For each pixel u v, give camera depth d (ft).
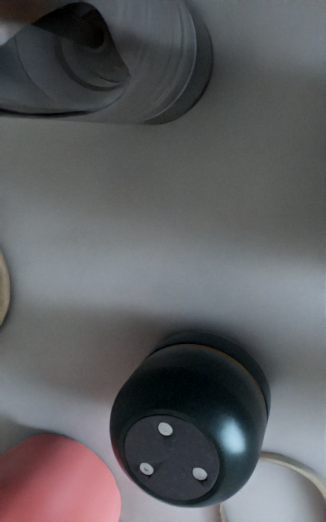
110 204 0.757
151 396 0.585
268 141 0.657
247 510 0.821
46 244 0.814
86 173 0.756
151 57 0.435
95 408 0.870
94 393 0.862
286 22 0.613
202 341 0.683
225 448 0.560
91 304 0.816
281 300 0.708
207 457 0.567
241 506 0.823
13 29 0.255
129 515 0.909
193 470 0.581
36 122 0.761
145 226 0.747
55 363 0.873
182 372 0.598
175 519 0.876
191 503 0.593
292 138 0.646
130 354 0.816
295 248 0.682
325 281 0.681
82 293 0.816
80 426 0.892
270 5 0.614
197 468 0.578
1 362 0.914
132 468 0.609
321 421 0.737
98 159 0.744
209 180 0.697
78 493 0.778
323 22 0.600
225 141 0.675
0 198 0.820
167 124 0.695
